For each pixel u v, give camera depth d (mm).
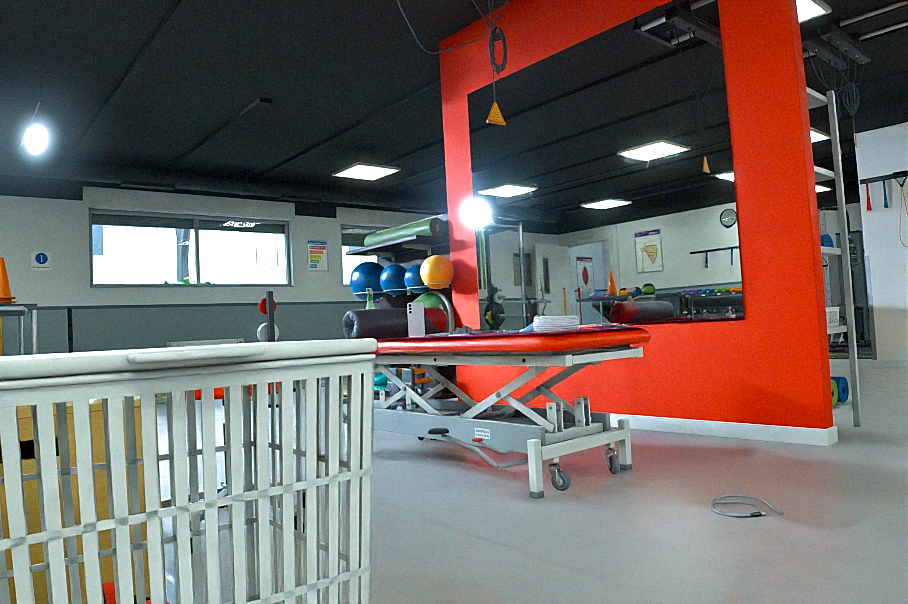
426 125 6936
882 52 5396
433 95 6041
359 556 745
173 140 6912
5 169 6583
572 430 2511
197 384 610
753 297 3086
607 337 2355
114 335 7520
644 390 3566
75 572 790
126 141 6831
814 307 2868
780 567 1519
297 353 672
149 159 7571
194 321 8137
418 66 5343
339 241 9573
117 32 4392
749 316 3103
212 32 4506
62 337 7163
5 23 4123
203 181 7920
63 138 6574
